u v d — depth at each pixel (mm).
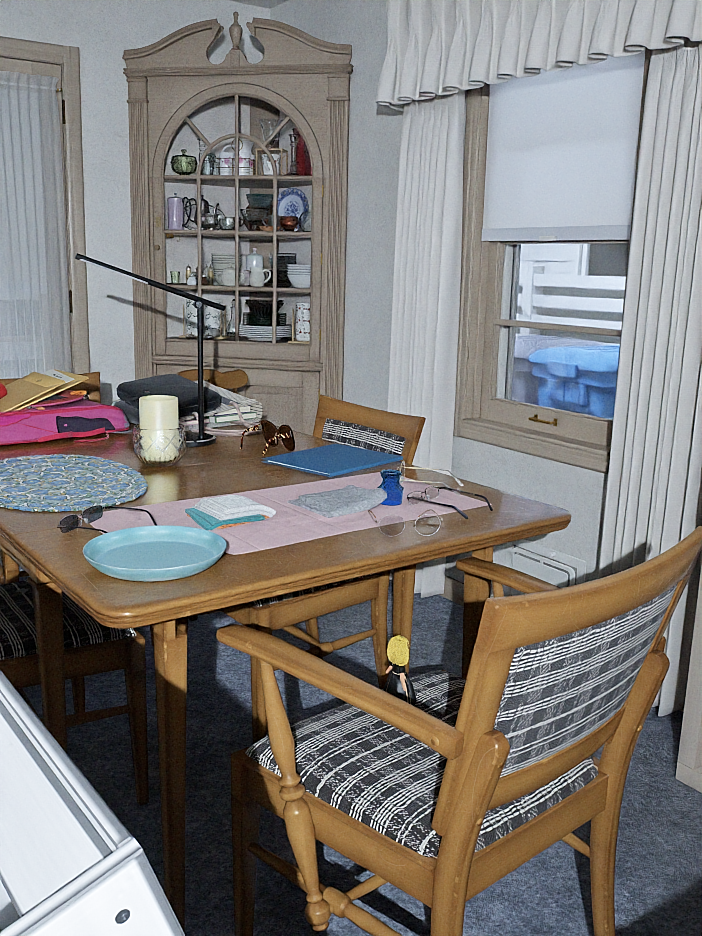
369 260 3683
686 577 1381
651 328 2424
